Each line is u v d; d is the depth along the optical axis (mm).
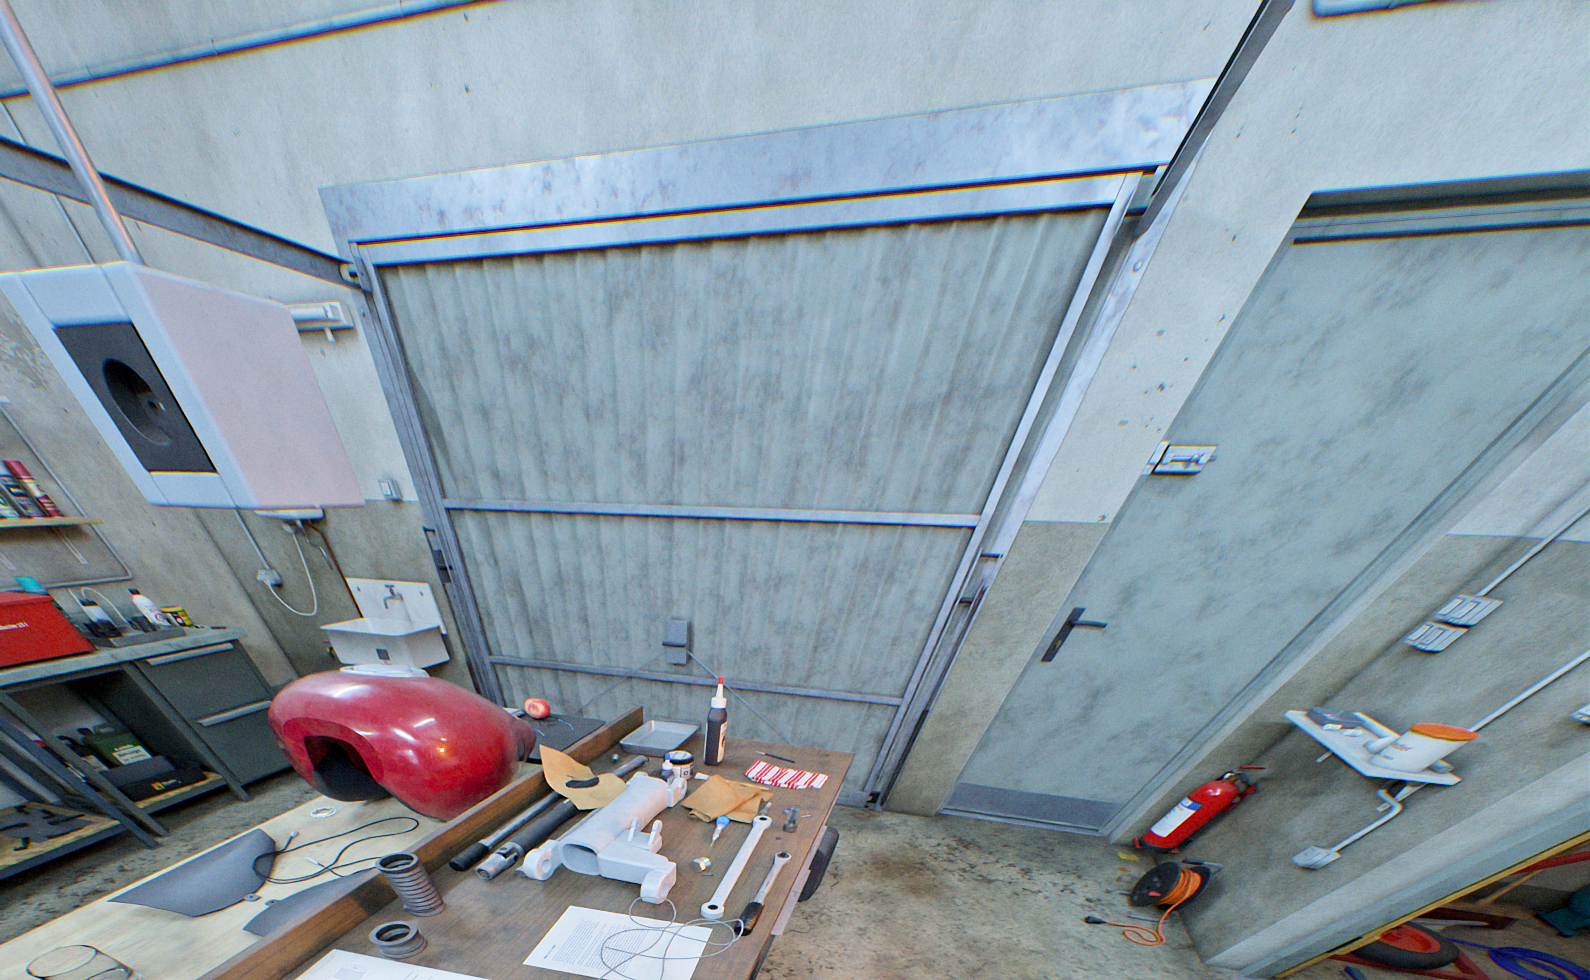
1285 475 1543
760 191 1334
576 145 1359
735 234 1388
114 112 1547
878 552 1886
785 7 1136
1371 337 1321
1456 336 1287
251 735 2649
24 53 241
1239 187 1153
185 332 288
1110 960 1936
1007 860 2449
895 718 2340
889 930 2047
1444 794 1361
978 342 1435
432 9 1260
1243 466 1553
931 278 1371
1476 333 1276
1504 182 1084
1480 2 951
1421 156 1072
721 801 1081
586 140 1349
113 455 2237
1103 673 2092
